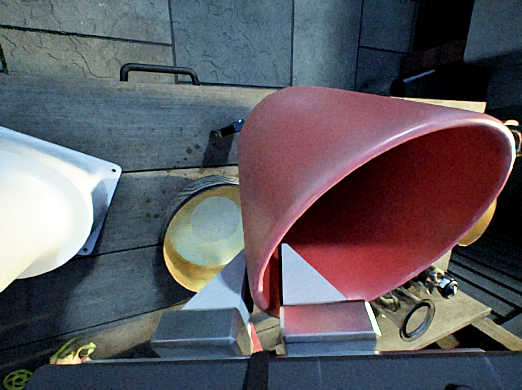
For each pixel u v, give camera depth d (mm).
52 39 858
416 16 1433
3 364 300
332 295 79
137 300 345
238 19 1071
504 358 52
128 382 60
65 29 865
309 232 150
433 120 55
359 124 63
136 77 981
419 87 1585
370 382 52
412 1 1396
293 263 97
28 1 813
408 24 1426
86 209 228
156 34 971
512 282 849
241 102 331
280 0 1119
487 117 60
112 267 321
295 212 59
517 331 615
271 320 454
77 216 226
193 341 71
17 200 177
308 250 140
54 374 65
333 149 60
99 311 329
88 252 300
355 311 70
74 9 861
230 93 323
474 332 537
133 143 294
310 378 55
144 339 365
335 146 61
